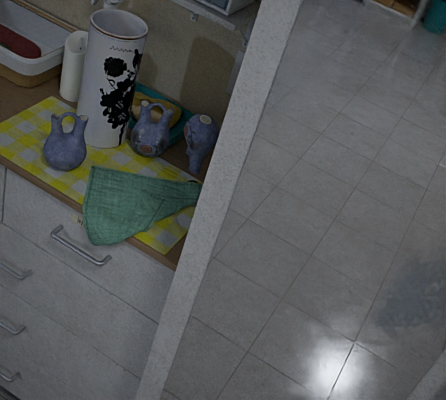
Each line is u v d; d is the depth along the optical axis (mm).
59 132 1312
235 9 1344
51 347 1625
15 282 1568
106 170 1413
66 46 1513
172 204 1382
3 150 1375
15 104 1512
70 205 1322
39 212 1400
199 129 1404
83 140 1348
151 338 1416
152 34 1619
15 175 1381
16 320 1645
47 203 1373
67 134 1339
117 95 1390
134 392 1542
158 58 1644
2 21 1775
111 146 1476
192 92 1643
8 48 1668
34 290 1545
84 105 1419
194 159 1456
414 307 885
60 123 1305
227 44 1532
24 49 1678
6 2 1745
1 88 1545
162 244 1287
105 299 1430
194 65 1602
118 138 1475
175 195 1411
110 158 1451
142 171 1446
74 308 1501
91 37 1329
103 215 1302
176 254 1278
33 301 1569
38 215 1406
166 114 1423
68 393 1688
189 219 1365
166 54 1627
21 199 1409
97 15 1361
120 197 1358
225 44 1534
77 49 1531
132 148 1500
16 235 1478
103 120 1423
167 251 1276
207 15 1327
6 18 1767
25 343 1675
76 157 1342
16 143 1404
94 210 1307
